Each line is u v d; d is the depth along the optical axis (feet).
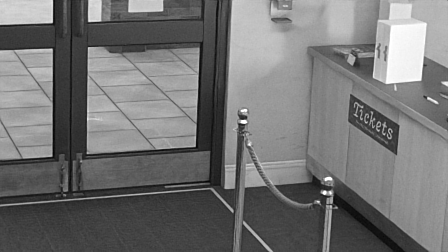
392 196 22.019
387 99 21.655
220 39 24.411
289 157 25.542
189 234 22.763
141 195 24.589
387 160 22.119
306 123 25.435
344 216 24.022
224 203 24.363
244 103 24.825
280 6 24.088
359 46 24.612
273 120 25.159
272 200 24.686
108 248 21.983
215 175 25.279
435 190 20.524
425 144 20.753
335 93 24.053
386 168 22.175
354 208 23.532
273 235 22.938
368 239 22.956
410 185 21.349
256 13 24.322
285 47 24.755
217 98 24.775
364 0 25.030
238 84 24.654
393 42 22.126
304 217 23.878
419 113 20.622
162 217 23.507
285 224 23.488
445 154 20.136
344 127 23.756
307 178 25.760
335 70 23.988
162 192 24.798
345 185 23.855
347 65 23.490
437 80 22.720
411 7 24.015
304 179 25.743
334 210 24.307
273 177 25.482
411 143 21.221
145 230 22.858
